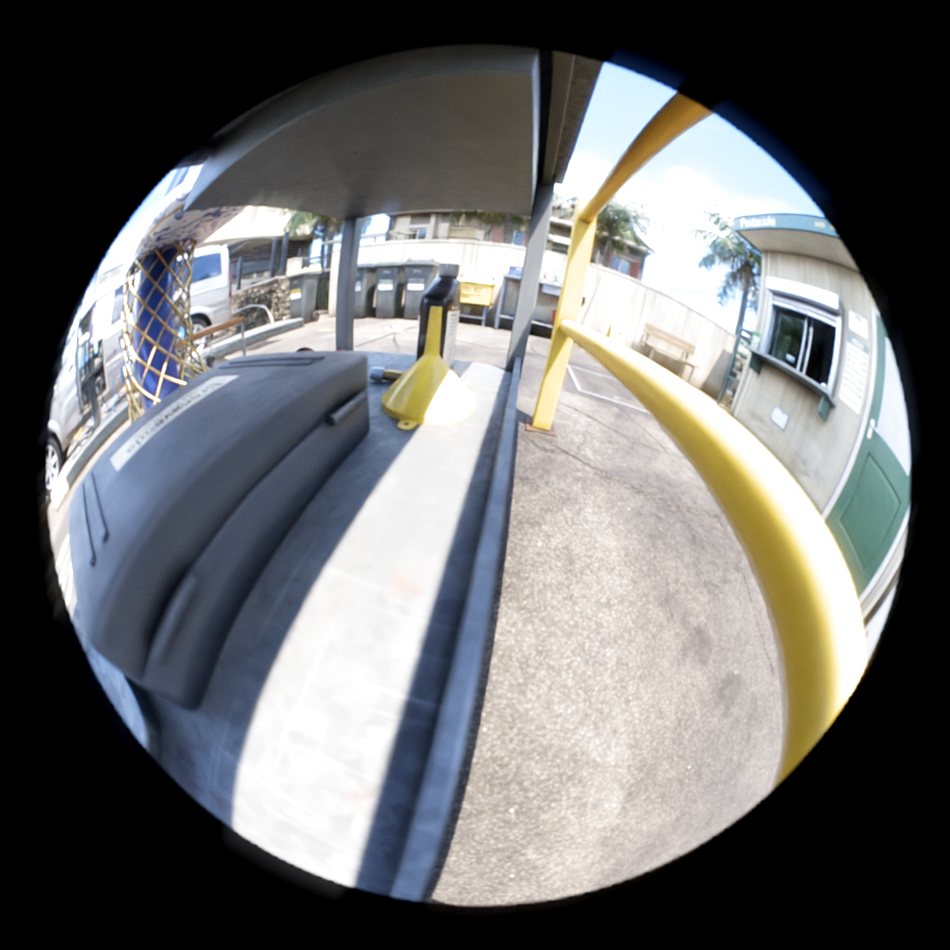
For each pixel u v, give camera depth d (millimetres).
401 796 56
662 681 328
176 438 97
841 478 499
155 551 52
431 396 345
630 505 761
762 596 457
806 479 945
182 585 65
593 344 411
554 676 361
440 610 158
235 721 54
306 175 135
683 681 317
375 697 105
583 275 695
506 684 347
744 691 233
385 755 77
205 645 73
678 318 3338
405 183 248
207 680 62
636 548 619
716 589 504
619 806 117
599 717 290
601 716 291
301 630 124
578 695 329
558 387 951
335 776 55
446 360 459
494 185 257
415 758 79
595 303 3619
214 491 98
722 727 183
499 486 202
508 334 3392
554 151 178
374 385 444
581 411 1327
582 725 281
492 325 4090
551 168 242
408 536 203
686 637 403
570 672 366
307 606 139
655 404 201
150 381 275
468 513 232
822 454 748
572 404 1397
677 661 359
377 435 312
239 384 170
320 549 177
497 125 87
